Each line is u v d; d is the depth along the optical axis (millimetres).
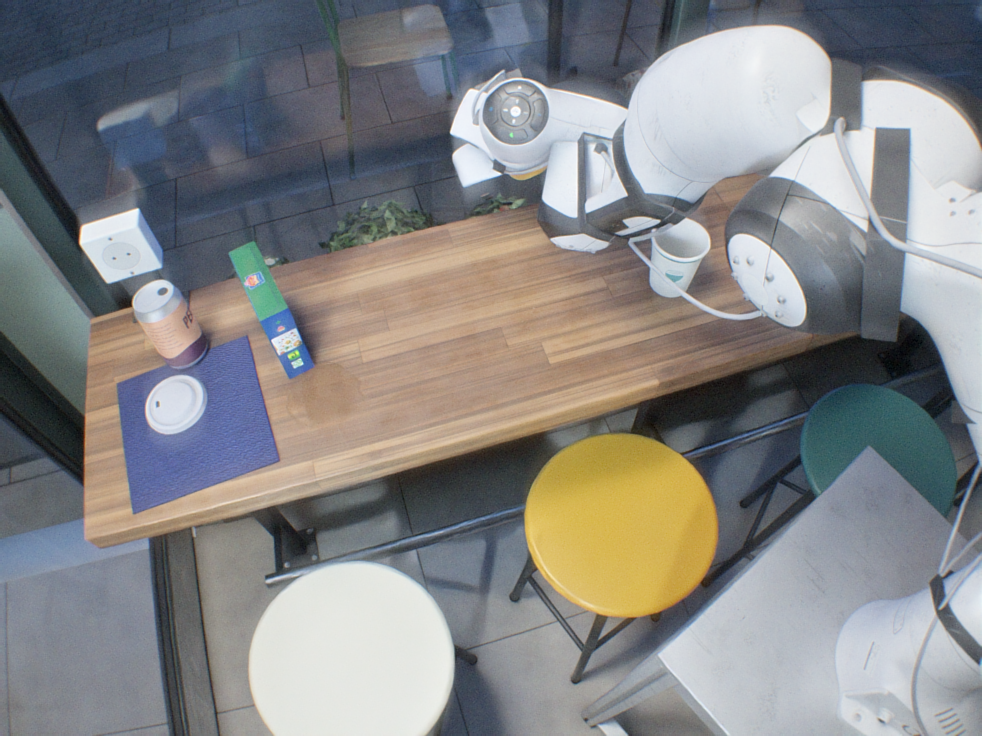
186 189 2483
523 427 843
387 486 1802
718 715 639
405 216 1520
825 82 397
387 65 2895
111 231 792
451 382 867
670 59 479
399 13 2310
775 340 892
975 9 3370
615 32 3023
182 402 839
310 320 926
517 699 1494
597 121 693
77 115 2828
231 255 824
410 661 945
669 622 1583
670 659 674
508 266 972
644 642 1559
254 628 1589
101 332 925
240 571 1671
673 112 466
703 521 1052
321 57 2957
